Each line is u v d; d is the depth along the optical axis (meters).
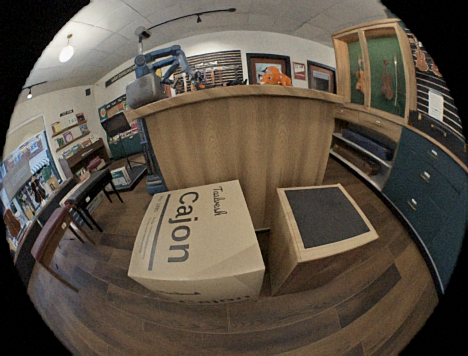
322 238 0.290
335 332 0.251
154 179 1.246
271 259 0.597
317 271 0.307
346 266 0.328
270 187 0.617
